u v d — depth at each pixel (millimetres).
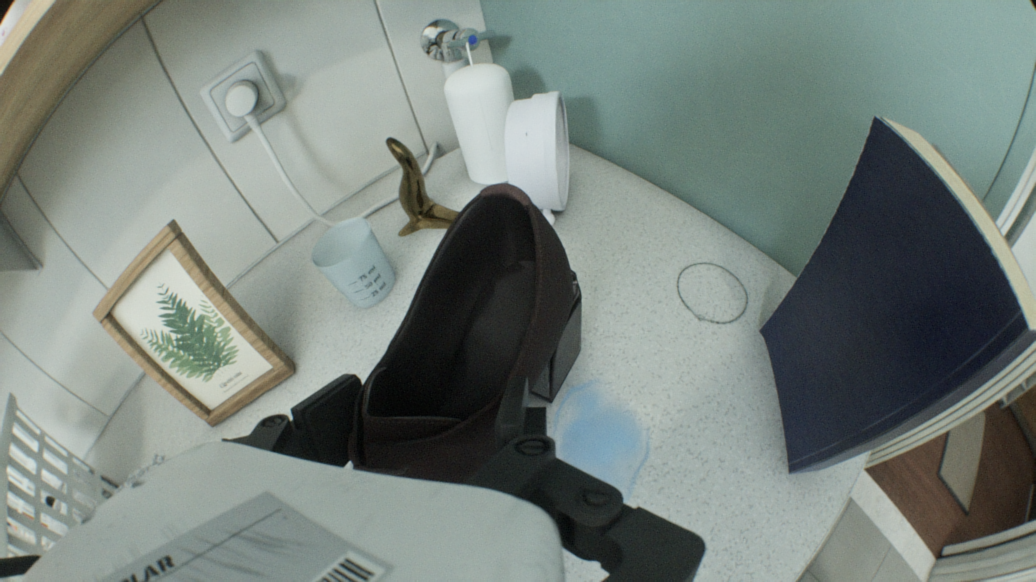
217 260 333
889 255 87
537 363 140
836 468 147
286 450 87
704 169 267
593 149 378
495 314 185
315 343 277
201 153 247
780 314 191
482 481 67
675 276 260
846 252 119
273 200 349
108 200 174
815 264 148
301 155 341
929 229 61
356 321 284
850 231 114
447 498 52
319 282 325
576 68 309
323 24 252
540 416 108
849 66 105
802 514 139
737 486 162
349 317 289
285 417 92
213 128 242
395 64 341
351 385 124
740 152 224
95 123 115
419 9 305
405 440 106
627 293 258
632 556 51
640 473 181
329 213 406
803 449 146
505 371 176
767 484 157
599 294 261
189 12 135
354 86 329
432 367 179
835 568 561
